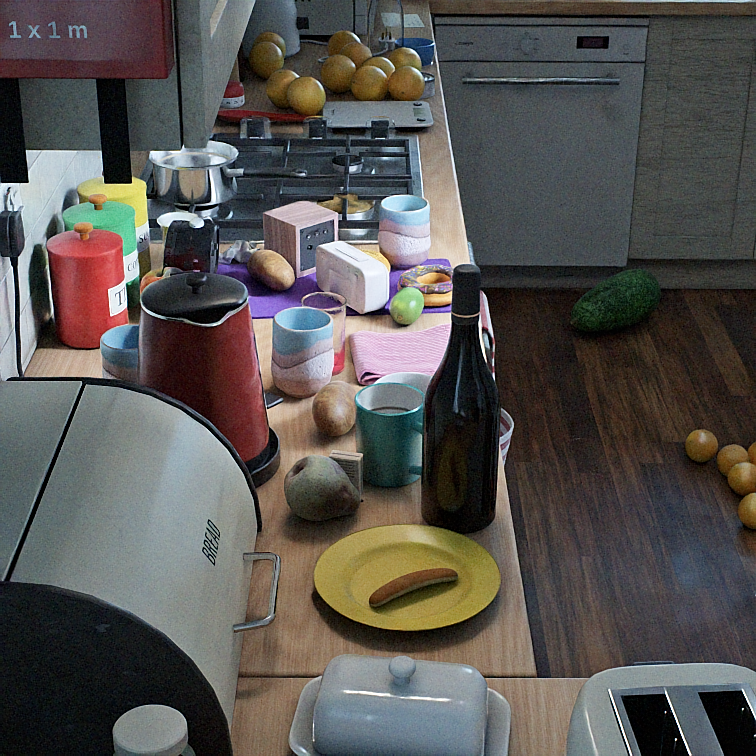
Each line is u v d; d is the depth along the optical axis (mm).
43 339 2020
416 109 2977
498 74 4122
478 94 4147
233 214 2456
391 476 1660
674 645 2886
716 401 3830
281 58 3227
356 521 1603
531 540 3224
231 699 1294
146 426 1449
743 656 2856
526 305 4386
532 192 4279
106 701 1217
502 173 4253
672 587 3066
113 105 1105
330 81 3117
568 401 3825
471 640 1411
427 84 3118
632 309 4154
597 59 4100
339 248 2120
